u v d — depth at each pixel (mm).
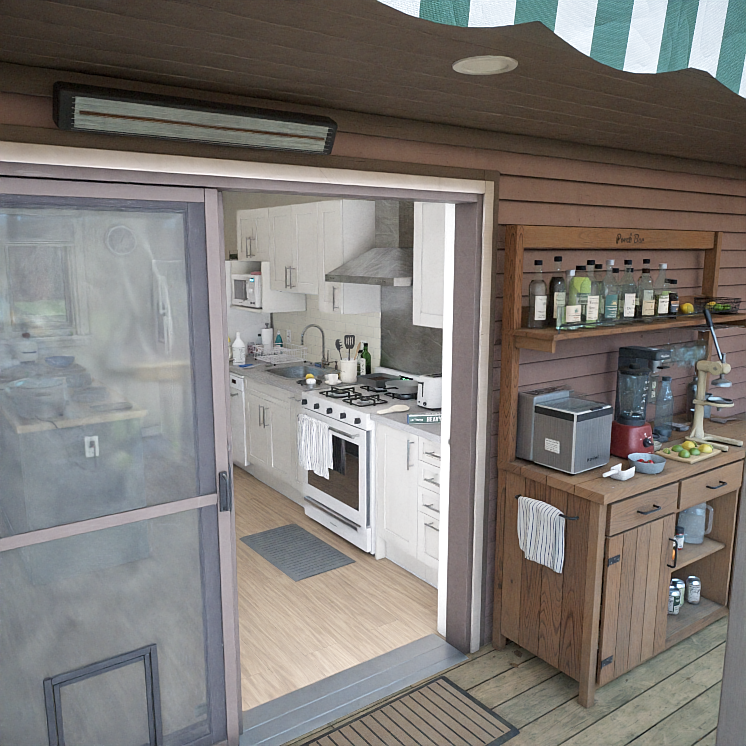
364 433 3949
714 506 3334
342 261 4575
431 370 4421
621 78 1908
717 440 3280
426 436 3518
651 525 2806
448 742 2560
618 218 3335
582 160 3096
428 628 3352
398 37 1545
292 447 4844
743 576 1586
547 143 2939
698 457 2990
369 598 3640
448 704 2774
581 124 2600
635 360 3268
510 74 1867
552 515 2698
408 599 3630
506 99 2174
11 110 1797
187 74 1872
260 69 1819
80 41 1578
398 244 4191
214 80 1937
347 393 4415
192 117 1936
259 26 1470
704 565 3409
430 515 3625
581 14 596
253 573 3921
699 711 2751
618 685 2915
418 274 3914
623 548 2711
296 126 2120
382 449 3927
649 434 3018
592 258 3269
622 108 2308
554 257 2940
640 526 2763
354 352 5135
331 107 2299
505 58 1699
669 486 2843
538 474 2833
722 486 3028
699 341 3823
